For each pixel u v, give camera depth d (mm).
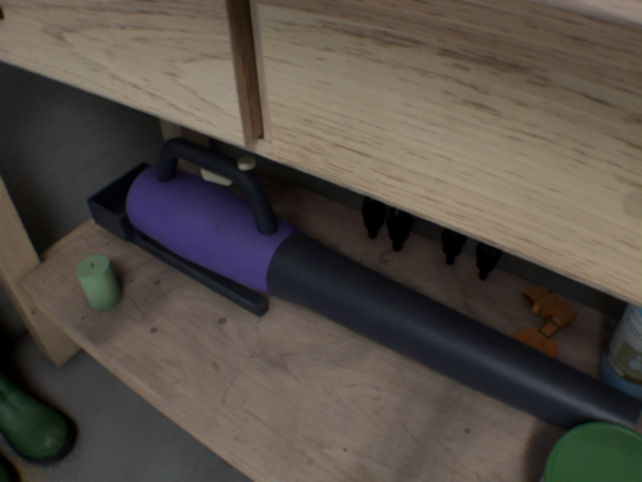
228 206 815
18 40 408
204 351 796
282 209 1038
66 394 1027
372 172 258
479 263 848
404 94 223
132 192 886
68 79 390
